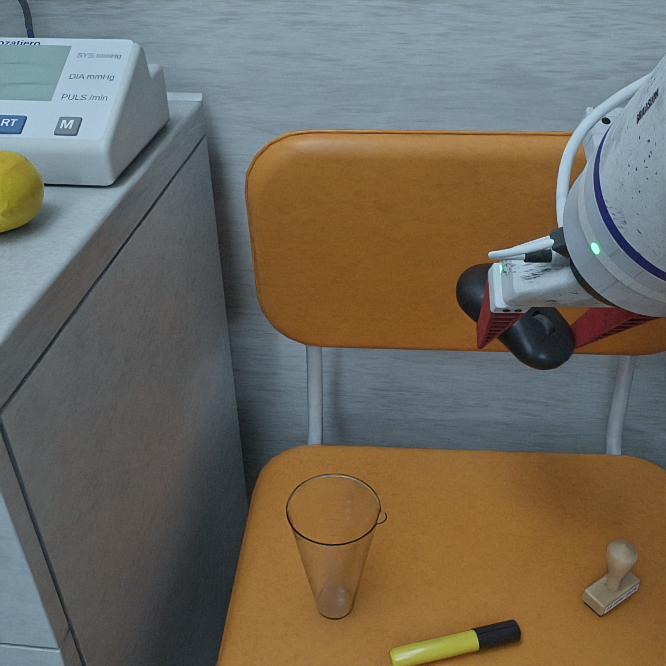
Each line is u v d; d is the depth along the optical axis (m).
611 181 0.325
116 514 0.595
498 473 0.803
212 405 0.866
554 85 0.739
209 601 0.902
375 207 0.655
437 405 0.981
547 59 0.726
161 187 0.657
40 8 0.754
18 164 0.501
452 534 0.733
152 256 0.644
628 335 0.738
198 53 0.761
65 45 0.616
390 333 0.755
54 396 0.481
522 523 0.744
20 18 0.761
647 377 0.919
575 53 0.720
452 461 0.819
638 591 0.678
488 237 0.669
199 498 0.833
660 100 0.281
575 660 0.623
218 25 0.743
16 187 0.494
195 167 0.752
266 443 1.054
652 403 0.940
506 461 0.818
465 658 0.625
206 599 0.888
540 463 0.815
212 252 0.831
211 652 0.926
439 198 0.646
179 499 0.760
